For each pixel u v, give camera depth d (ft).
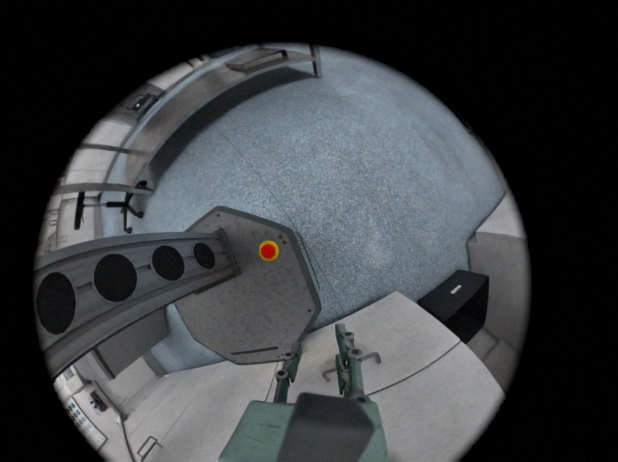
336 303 1.944
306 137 1.293
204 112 1.197
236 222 1.030
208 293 1.285
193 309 1.400
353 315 1.591
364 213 1.512
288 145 1.385
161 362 4.005
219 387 1.611
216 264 0.937
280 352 1.321
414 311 0.975
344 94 0.738
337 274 1.825
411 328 0.864
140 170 1.212
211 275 0.859
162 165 1.735
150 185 1.929
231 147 1.499
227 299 1.256
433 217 1.224
